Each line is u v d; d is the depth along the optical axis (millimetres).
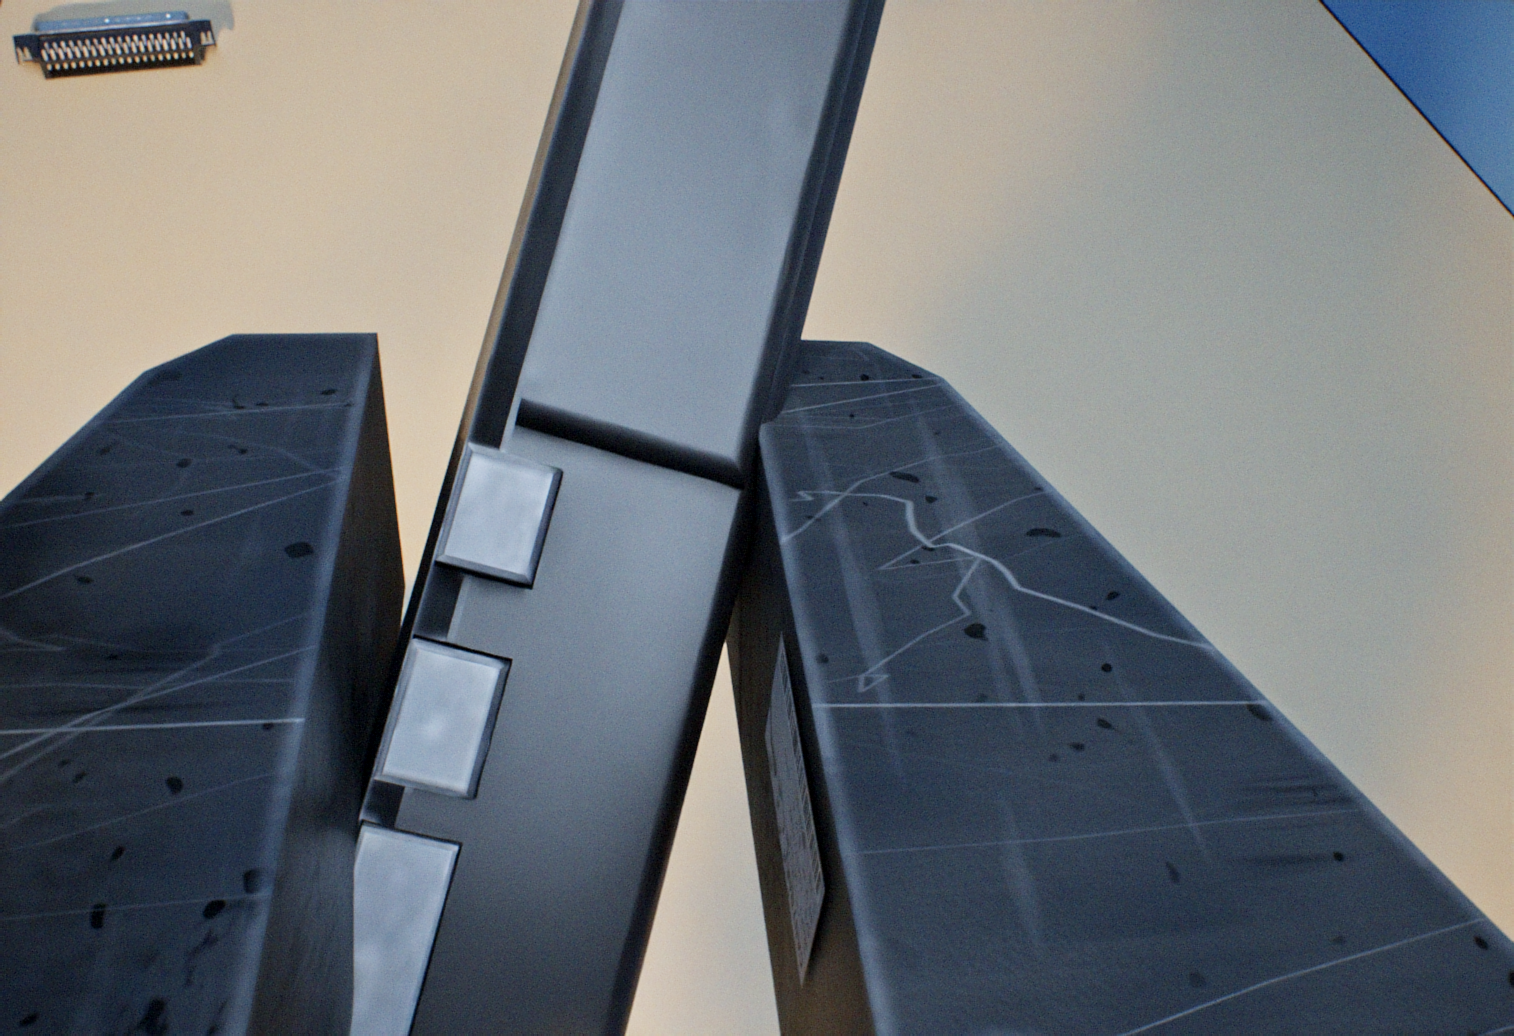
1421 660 569
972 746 71
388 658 100
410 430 487
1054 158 611
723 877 461
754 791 94
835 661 75
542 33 561
